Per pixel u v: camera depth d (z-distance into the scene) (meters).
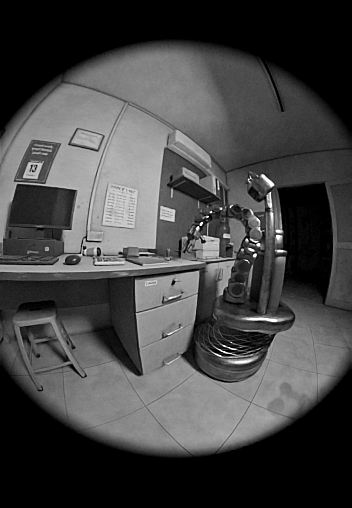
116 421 0.168
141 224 1.167
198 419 0.222
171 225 1.422
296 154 1.235
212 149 1.779
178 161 1.455
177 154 1.440
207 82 0.564
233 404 0.277
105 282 0.880
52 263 0.303
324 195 2.686
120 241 1.032
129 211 1.064
